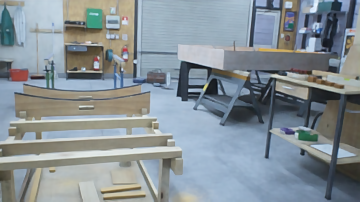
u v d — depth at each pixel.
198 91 6.815
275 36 9.402
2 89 5.992
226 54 4.419
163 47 8.362
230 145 3.472
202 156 3.113
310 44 8.325
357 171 2.718
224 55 4.410
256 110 4.428
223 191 2.422
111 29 7.902
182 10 8.308
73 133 3.623
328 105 3.022
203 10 8.470
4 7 7.109
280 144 3.586
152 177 2.603
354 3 7.583
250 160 3.069
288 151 3.370
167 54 8.444
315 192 2.477
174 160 1.614
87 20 7.548
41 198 1.857
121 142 1.686
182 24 8.387
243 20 8.890
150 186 2.080
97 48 7.896
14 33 7.277
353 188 2.577
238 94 4.214
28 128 1.880
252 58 4.586
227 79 4.606
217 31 8.734
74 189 1.980
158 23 8.190
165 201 1.727
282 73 2.929
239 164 2.958
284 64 4.814
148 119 2.095
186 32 8.460
